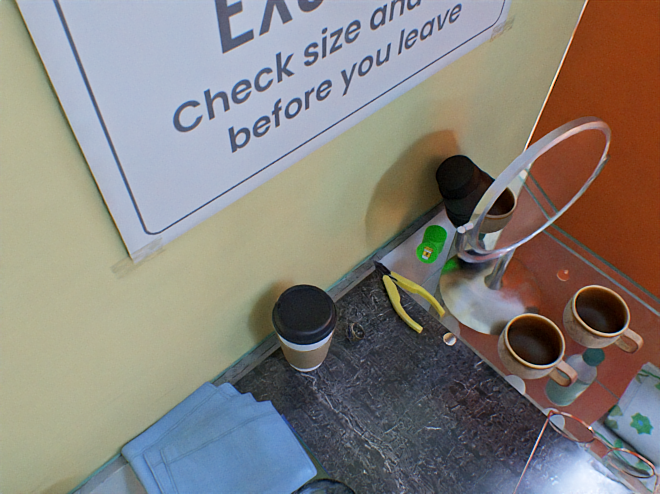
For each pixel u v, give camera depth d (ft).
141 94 1.041
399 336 2.180
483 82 2.141
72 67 0.910
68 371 1.433
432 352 2.147
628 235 2.878
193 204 1.341
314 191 1.745
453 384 2.076
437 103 1.974
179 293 1.569
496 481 1.885
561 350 2.006
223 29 1.082
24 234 1.072
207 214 1.402
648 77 2.348
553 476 1.901
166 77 1.057
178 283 1.535
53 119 0.966
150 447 1.884
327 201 1.846
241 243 1.633
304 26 1.234
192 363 1.883
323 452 1.917
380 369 2.098
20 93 0.894
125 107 1.034
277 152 1.448
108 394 1.634
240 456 1.818
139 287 1.426
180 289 1.560
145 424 1.916
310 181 1.691
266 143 1.393
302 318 1.819
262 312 2.020
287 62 1.266
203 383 2.039
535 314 2.078
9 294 1.137
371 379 2.074
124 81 0.998
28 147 0.965
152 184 1.204
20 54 0.855
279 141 1.425
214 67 1.125
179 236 1.411
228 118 1.243
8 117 0.905
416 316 2.234
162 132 1.134
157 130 1.121
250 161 1.392
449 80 1.930
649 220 2.734
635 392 2.058
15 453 1.485
